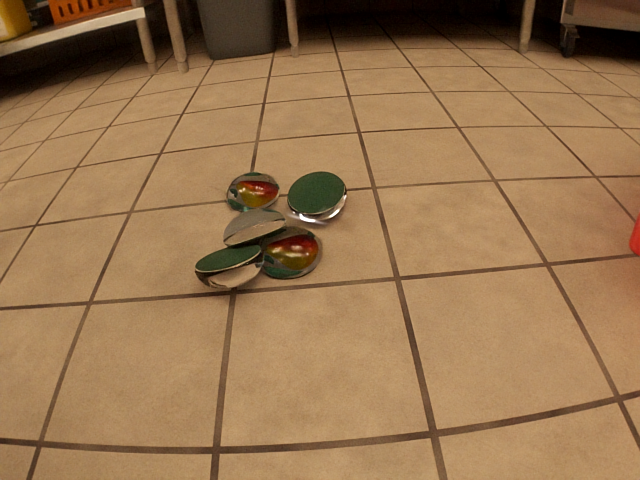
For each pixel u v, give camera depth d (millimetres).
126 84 1236
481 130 817
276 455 366
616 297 475
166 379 431
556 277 509
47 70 1658
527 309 474
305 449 370
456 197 646
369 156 752
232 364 443
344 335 465
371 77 1074
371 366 433
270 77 1125
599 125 839
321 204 590
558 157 731
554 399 385
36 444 369
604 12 1038
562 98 954
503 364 422
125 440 377
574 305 472
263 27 1248
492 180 679
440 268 533
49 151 909
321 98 977
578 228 577
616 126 838
